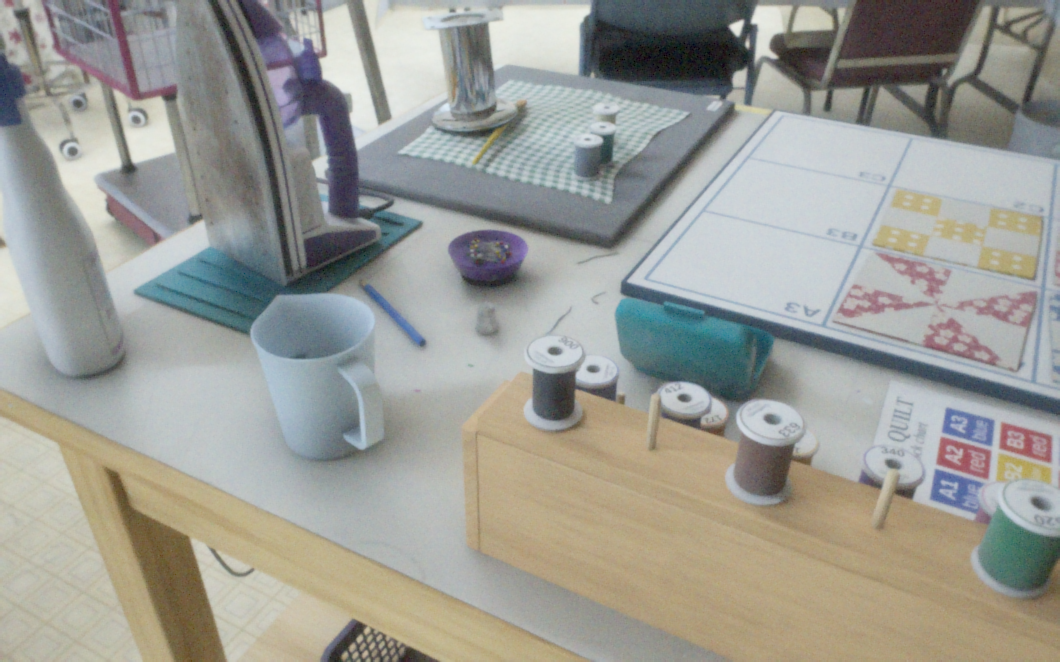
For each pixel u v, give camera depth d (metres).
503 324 0.746
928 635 0.401
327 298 0.608
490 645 0.510
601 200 0.916
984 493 0.436
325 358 0.546
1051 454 0.613
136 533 0.793
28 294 0.641
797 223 0.879
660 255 0.822
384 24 4.453
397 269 0.821
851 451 0.616
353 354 0.559
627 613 0.498
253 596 1.495
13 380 0.677
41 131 3.228
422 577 0.521
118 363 0.696
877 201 0.922
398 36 4.278
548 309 0.766
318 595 0.688
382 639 1.032
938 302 0.754
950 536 0.407
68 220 0.627
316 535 0.549
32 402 0.655
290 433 0.594
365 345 0.567
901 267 0.802
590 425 0.471
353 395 0.578
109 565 0.841
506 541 0.519
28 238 0.614
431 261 0.834
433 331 0.736
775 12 4.703
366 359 0.575
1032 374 0.672
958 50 2.421
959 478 0.593
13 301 2.263
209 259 0.820
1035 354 0.694
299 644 1.101
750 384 0.624
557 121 1.101
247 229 0.758
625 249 0.856
